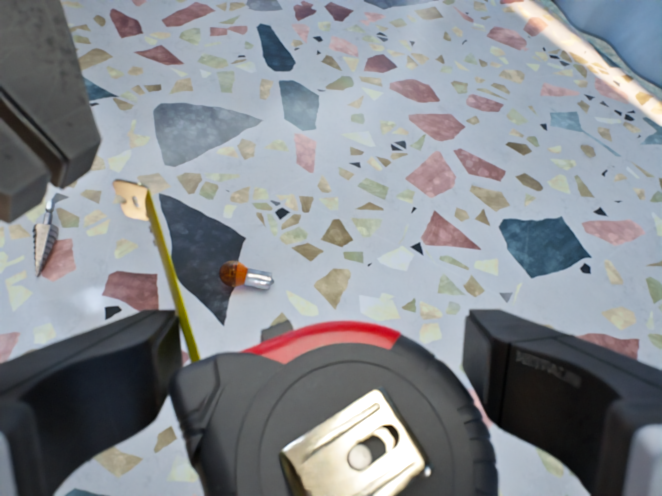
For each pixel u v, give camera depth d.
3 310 0.395
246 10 0.692
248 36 0.657
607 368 0.098
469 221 0.524
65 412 0.100
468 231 0.515
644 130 0.664
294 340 0.125
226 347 0.404
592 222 0.550
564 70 0.722
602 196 0.577
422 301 0.457
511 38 0.753
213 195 0.494
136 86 0.569
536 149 0.609
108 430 0.109
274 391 0.117
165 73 0.590
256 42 0.652
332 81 0.628
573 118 0.657
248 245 0.465
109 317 0.404
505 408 0.114
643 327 0.477
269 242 0.470
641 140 0.650
